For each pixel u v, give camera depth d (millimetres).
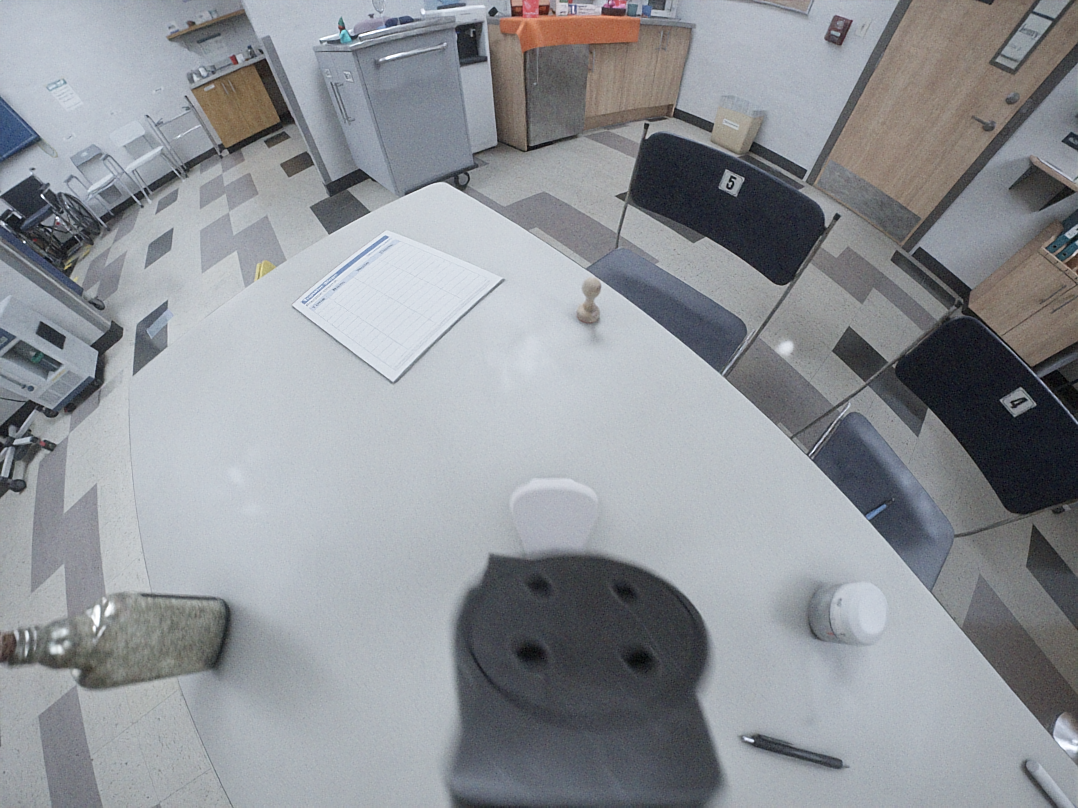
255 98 2605
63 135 1710
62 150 1778
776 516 331
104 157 1972
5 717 562
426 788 221
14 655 93
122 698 692
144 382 416
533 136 2080
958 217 1444
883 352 1390
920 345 538
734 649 276
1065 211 932
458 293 461
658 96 2389
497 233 531
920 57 1074
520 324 440
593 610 77
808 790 206
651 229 1718
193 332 461
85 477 1069
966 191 1318
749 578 305
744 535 324
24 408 1176
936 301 1632
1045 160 898
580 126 2222
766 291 1530
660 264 1582
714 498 342
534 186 1919
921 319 1532
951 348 488
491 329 437
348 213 1864
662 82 2276
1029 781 164
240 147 2930
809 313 1478
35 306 1007
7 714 569
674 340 431
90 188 2059
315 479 349
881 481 646
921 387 577
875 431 693
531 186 1920
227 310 479
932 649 250
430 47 1074
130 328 1531
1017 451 431
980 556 922
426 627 288
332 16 1143
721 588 302
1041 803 151
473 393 396
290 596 293
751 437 372
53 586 827
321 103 1488
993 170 1131
